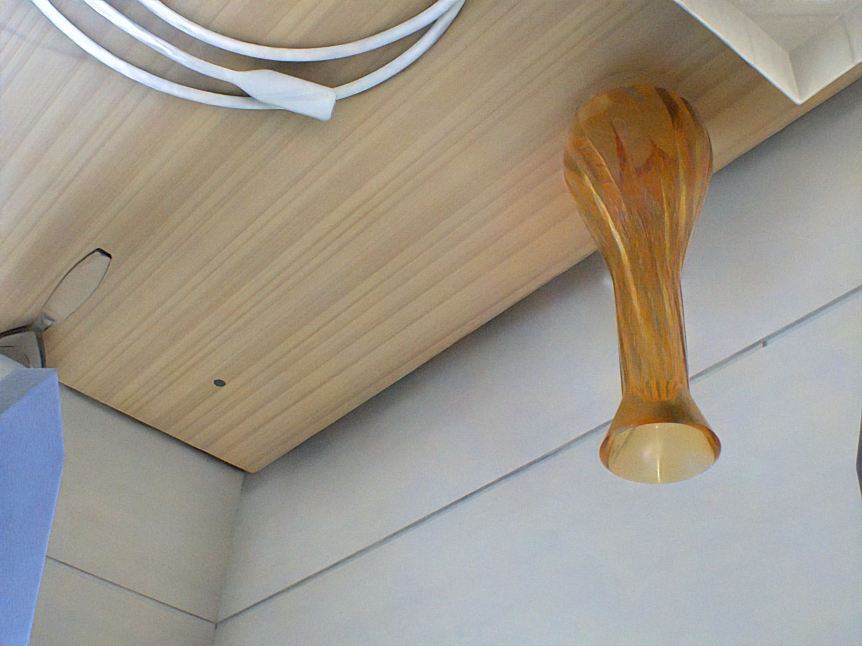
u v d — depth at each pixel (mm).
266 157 477
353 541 594
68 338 587
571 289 546
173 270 538
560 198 485
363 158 474
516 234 504
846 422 378
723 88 433
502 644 463
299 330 568
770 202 462
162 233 518
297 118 459
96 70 445
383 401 639
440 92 444
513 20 415
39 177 494
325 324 563
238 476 737
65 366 607
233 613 661
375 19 419
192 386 613
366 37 425
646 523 432
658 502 432
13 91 456
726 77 428
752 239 460
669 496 429
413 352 576
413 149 469
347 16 418
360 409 656
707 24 375
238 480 736
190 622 661
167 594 660
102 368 606
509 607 471
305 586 611
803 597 358
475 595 493
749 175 480
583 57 426
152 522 676
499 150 466
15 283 554
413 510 563
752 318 439
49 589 610
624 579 426
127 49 436
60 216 513
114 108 460
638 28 414
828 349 400
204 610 672
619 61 426
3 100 460
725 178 492
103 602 629
